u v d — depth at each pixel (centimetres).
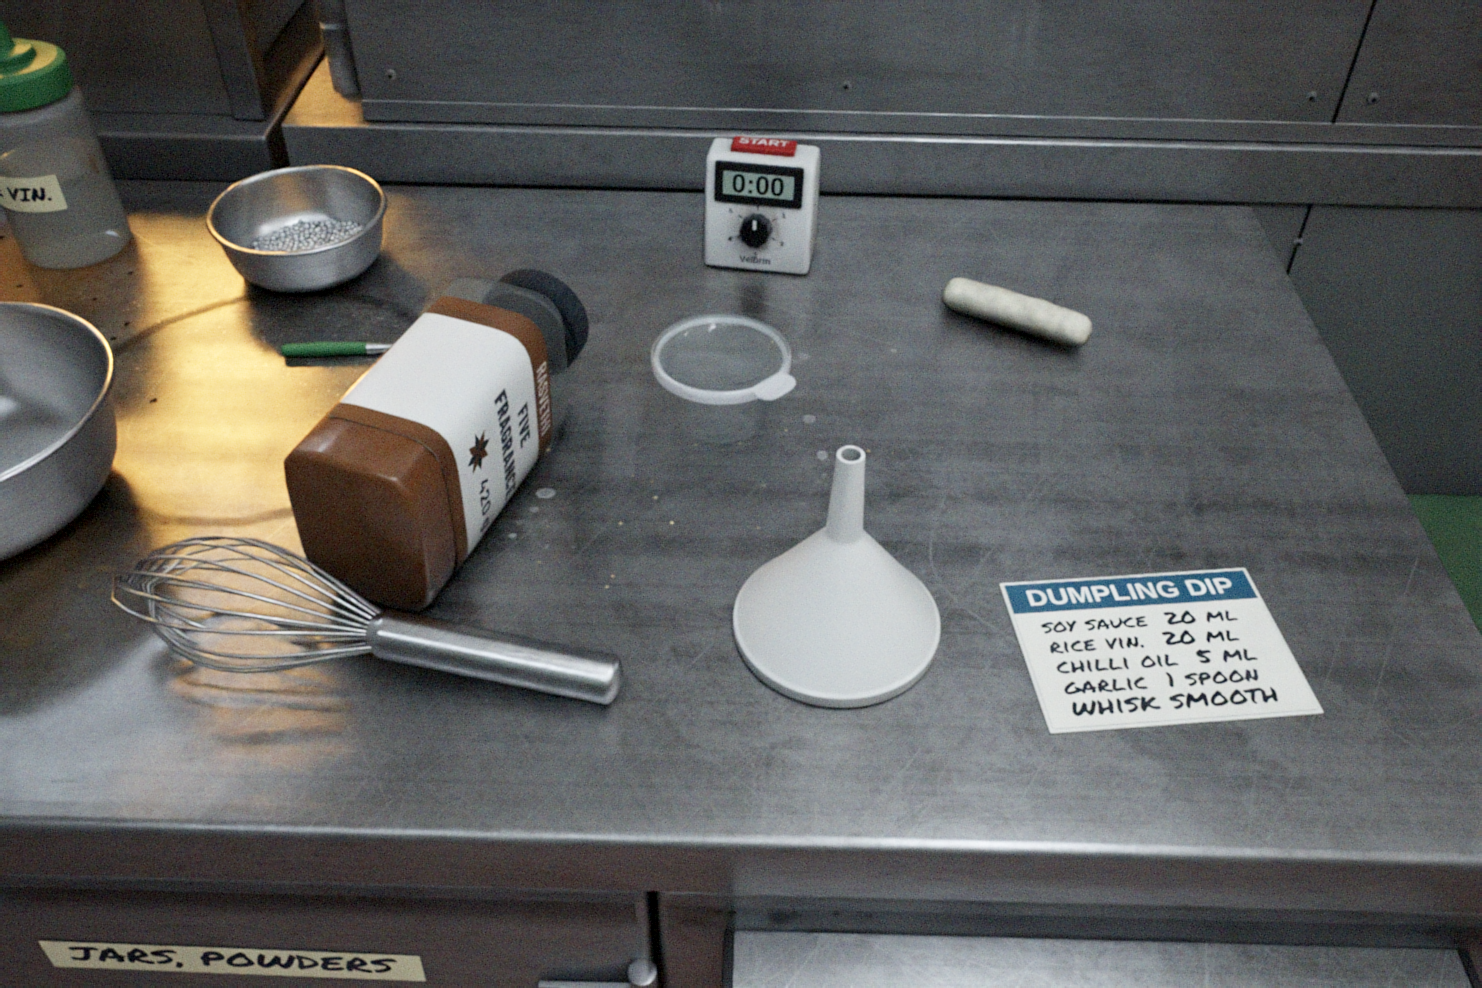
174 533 66.7
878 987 56.2
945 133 92.9
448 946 59.6
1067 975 56.8
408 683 59.5
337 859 54.7
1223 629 62.6
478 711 58.4
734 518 68.2
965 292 81.2
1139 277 86.6
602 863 54.5
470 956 60.2
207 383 76.2
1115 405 76.0
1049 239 90.1
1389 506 69.8
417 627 58.1
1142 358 79.6
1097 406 75.9
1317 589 65.0
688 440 73.0
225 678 59.6
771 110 92.0
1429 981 56.8
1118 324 82.4
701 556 66.0
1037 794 55.5
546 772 55.9
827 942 57.7
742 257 85.9
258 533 66.8
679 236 89.6
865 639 58.2
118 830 53.9
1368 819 54.9
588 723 58.0
